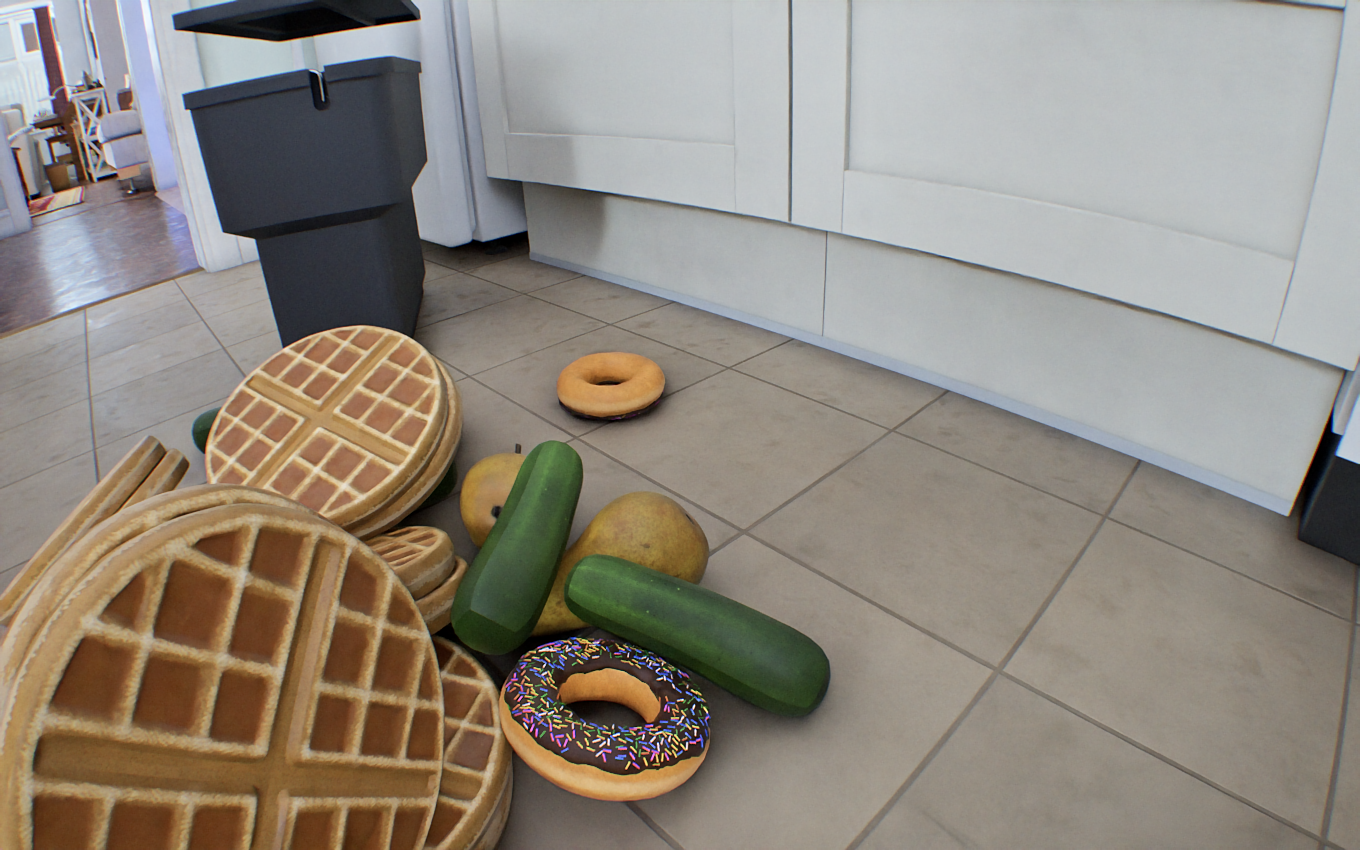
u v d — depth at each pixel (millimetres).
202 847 168
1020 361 621
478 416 679
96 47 4855
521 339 852
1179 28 373
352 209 654
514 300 986
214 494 204
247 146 593
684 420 655
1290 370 441
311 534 220
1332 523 421
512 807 318
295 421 443
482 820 280
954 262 634
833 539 493
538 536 383
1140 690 351
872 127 581
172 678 169
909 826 299
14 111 4826
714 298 893
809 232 746
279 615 206
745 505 534
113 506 380
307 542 218
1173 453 537
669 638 356
